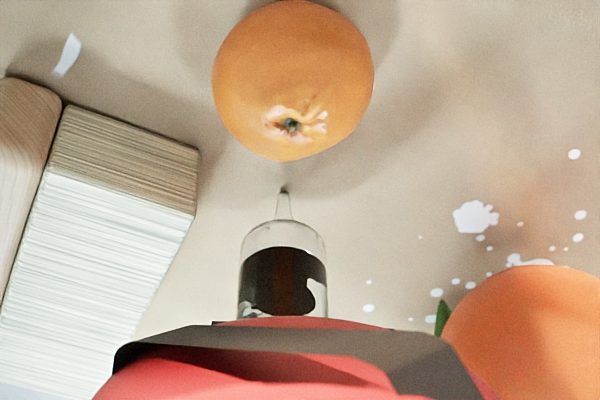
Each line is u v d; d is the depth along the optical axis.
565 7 0.288
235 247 0.360
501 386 0.298
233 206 0.343
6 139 0.253
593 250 0.387
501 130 0.328
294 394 0.069
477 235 0.371
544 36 0.296
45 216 0.276
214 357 0.104
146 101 0.299
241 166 0.327
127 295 0.313
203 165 0.325
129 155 0.289
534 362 0.295
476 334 0.312
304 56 0.247
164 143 0.306
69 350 0.333
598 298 0.311
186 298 0.382
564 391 0.292
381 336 0.083
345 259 0.373
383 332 0.085
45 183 0.265
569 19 0.292
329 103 0.252
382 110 0.314
